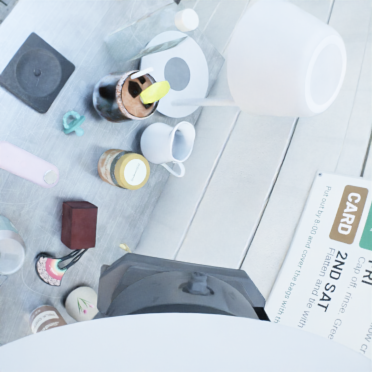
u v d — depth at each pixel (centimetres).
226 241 55.0
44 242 52.1
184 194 67.6
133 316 5.6
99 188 58.1
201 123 74.5
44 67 45.7
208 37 91.4
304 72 36.0
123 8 54.2
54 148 50.9
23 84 43.8
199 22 100.4
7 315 48.4
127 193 62.6
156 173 66.7
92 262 59.4
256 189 55.7
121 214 62.4
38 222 50.8
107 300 20.3
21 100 45.4
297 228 46.5
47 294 53.6
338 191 44.4
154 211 71.7
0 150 42.3
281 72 37.4
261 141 59.7
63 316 56.4
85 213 51.5
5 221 42.5
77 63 50.7
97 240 59.5
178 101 62.1
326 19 61.6
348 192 43.2
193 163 70.0
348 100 50.0
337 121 50.0
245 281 20.4
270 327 5.0
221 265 53.4
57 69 46.9
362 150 44.7
